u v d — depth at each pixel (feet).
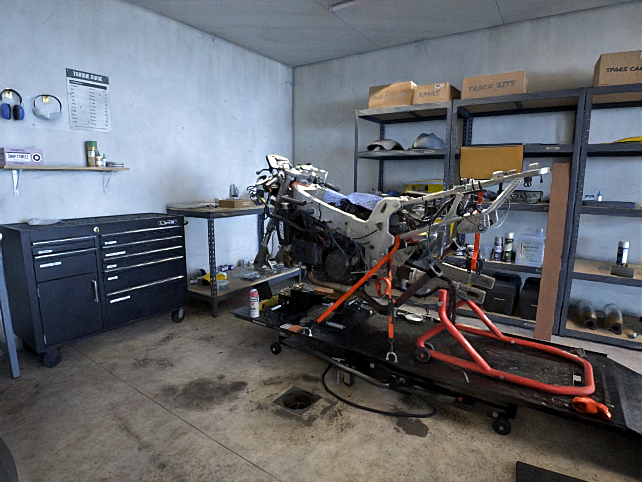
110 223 7.527
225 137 11.958
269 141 13.744
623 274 7.734
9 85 7.067
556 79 9.519
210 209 9.668
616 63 7.696
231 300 11.156
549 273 8.319
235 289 10.292
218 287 10.090
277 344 7.641
